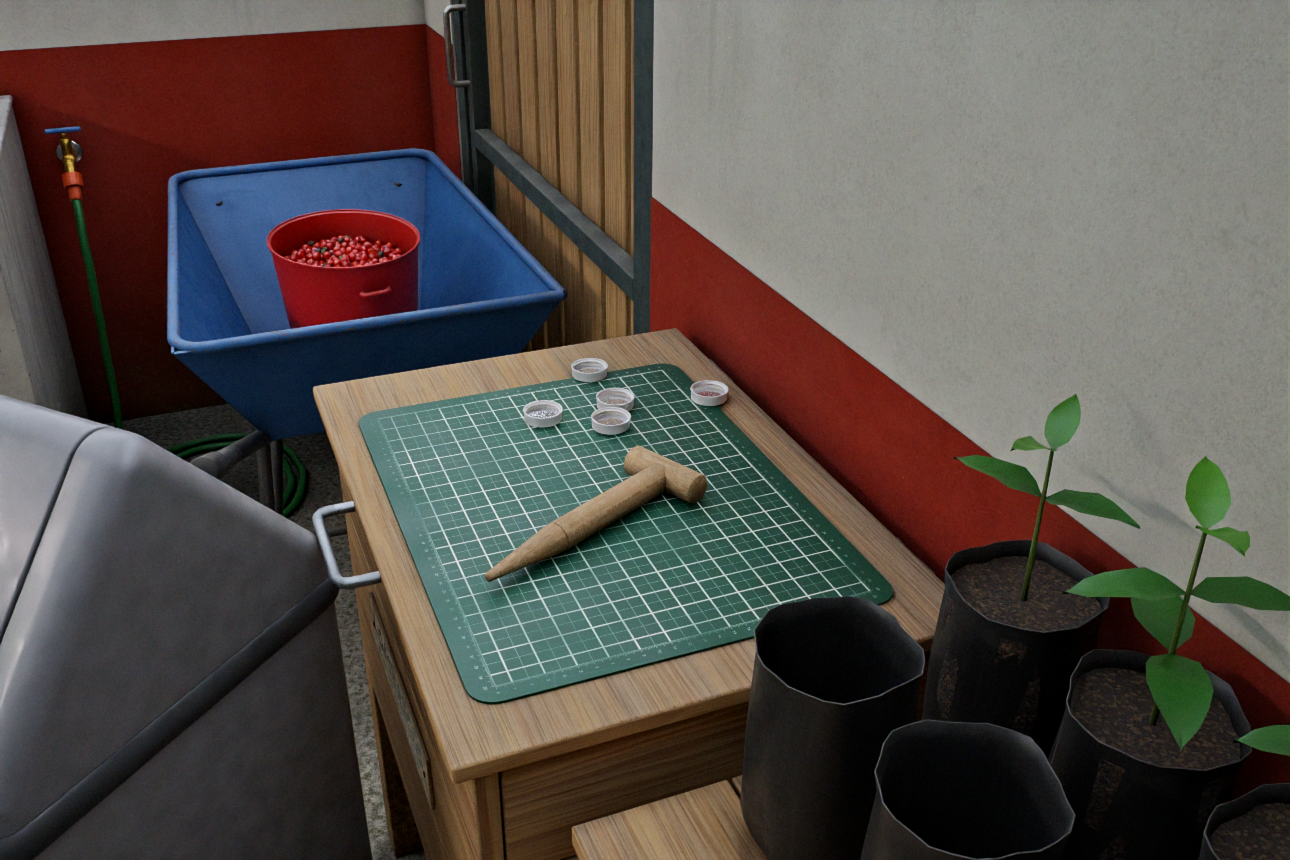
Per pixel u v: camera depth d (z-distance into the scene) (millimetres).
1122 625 837
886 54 983
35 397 1877
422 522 1073
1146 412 781
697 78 1328
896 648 778
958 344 961
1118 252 779
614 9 1634
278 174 2303
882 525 1079
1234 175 684
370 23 2484
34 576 833
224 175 2271
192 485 907
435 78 2525
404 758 1246
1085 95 782
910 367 1032
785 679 821
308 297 1897
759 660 743
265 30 2414
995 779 709
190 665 945
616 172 1739
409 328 1799
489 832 866
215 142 2472
